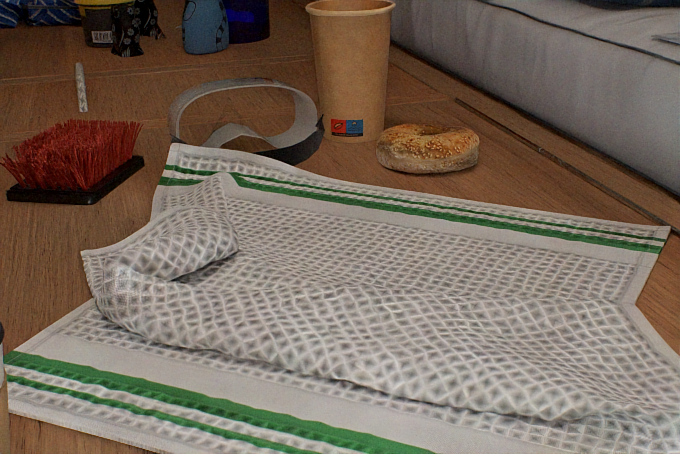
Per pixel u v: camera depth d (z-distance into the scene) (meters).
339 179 0.834
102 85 1.213
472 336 0.524
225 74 1.257
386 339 0.521
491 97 1.102
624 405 0.443
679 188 0.749
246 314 0.546
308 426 0.468
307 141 0.877
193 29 1.365
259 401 0.491
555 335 0.539
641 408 0.441
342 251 0.674
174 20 1.690
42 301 0.617
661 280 0.623
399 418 0.473
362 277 0.630
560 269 0.636
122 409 0.486
